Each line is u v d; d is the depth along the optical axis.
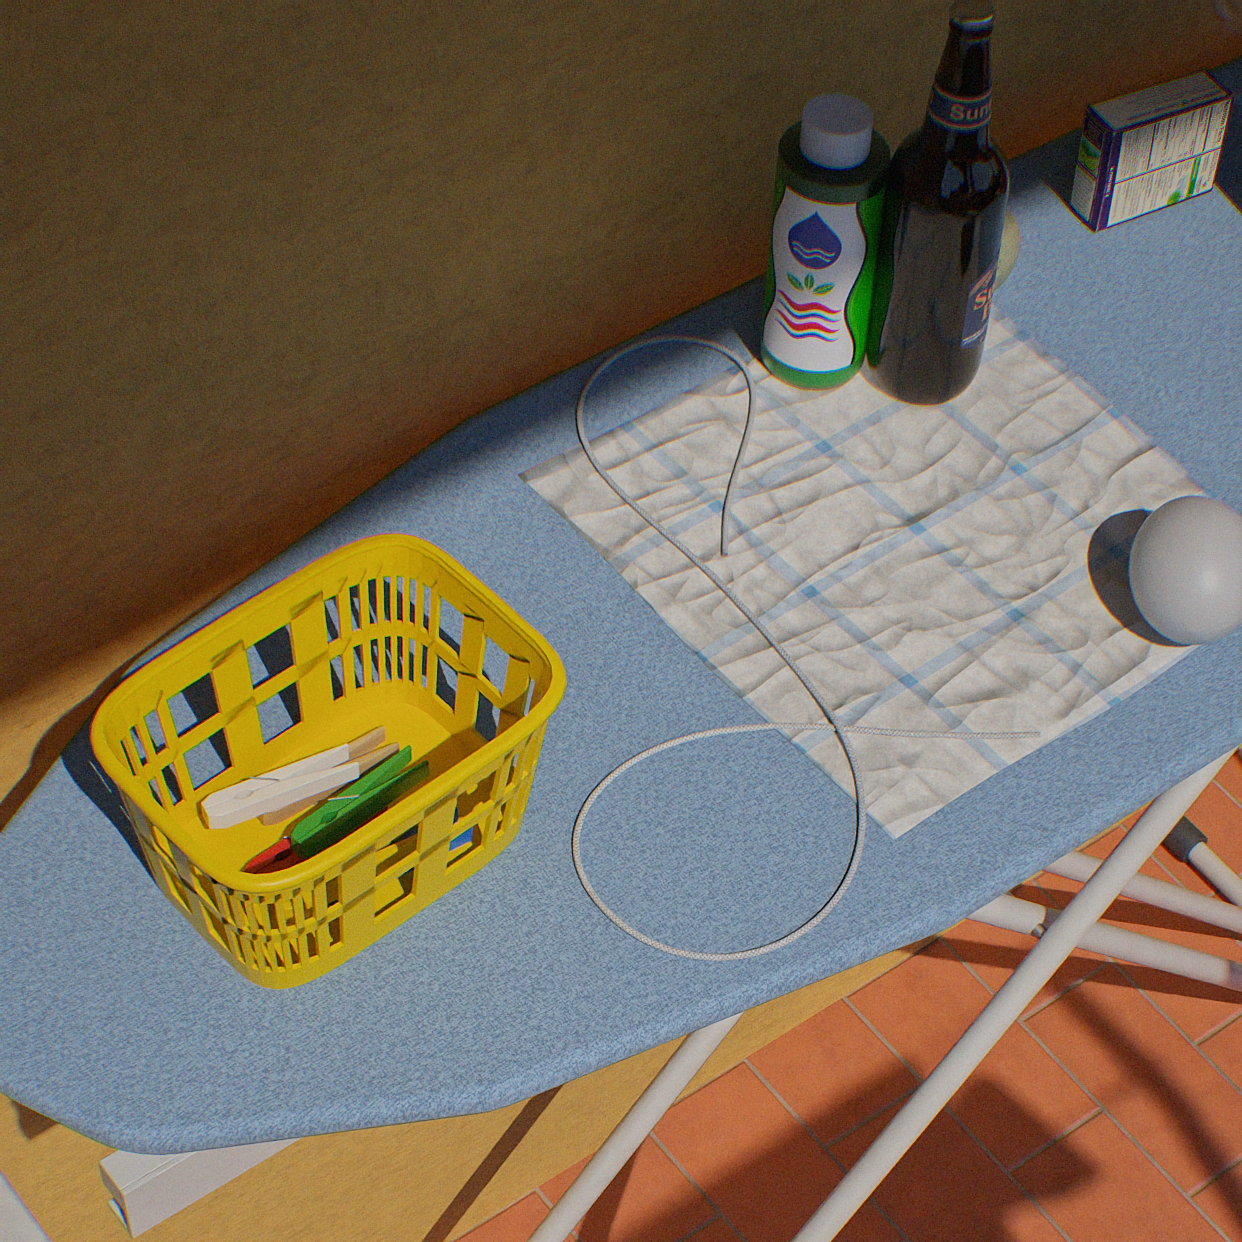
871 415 1.485
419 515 1.433
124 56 1.191
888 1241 2.221
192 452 1.403
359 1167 2.032
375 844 1.213
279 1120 1.237
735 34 1.431
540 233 1.451
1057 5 1.580
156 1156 1.248
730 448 1.466
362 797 1.303
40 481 1.348
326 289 1.381
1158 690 1.389
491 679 1.375
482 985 1.278
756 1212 2.231
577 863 1.313
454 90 1.335
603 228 1.479
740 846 1.326
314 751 1.342
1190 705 1.384
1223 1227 2.238
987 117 1.351
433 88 1.325
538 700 1.278
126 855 1.310
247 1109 1.237
